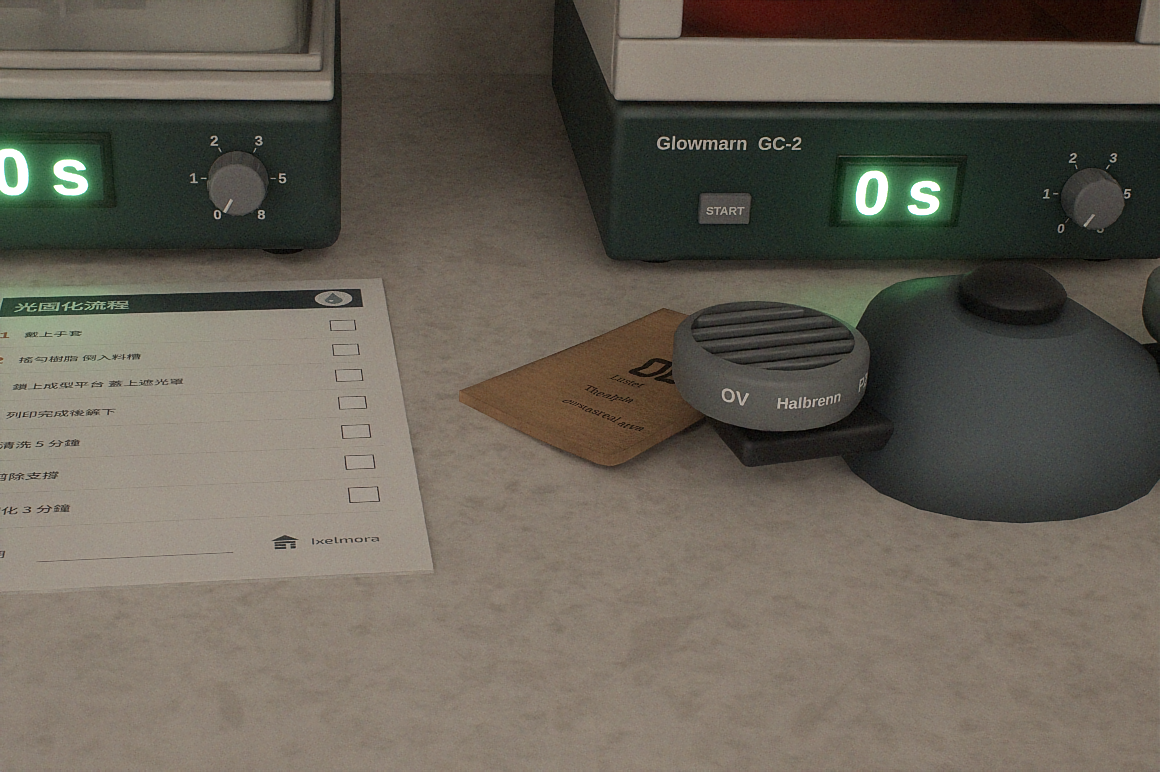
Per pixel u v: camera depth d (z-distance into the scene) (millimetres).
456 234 765
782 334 572
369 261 736
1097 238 747
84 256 728
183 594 519
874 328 610
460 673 491
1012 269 600
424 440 606
